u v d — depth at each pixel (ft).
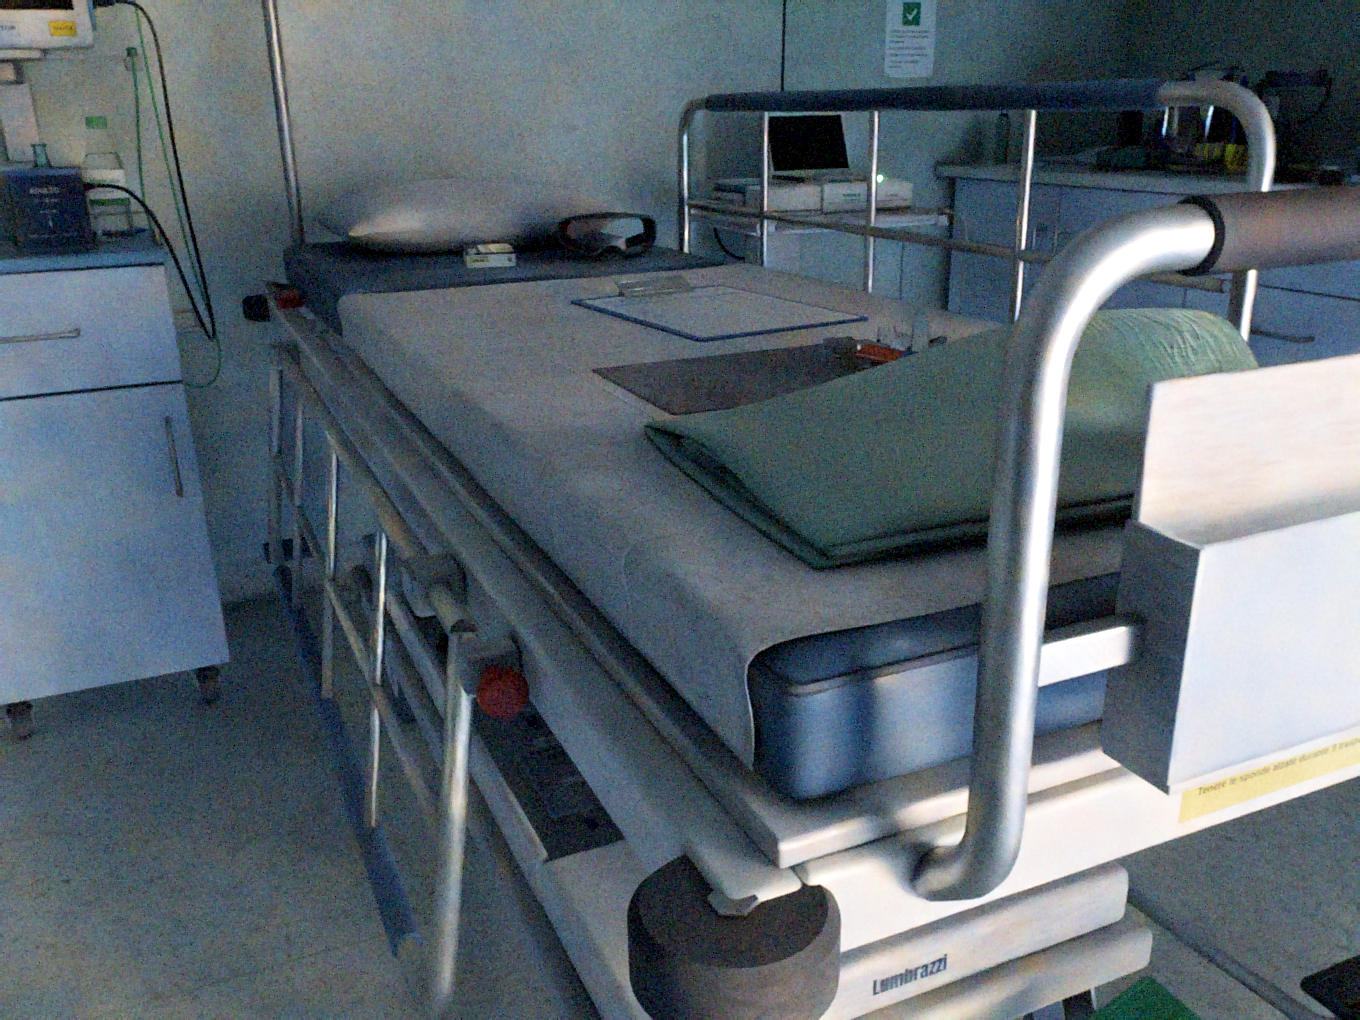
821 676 1.727
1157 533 1.591
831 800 1.834
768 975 1.571
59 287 6.197
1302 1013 3.514
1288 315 7.239
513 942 5.146
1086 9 10.247
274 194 8.026
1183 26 9.955
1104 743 1.752
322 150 8.065
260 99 7.813
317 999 4.839
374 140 8.183
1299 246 1.492
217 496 8.484
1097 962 3.775
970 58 9.923
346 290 5.371
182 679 7.602
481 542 3.094
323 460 8.719
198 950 5.137
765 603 1.885
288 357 5.762
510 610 2.676
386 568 3.708
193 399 8.215
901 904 1.824
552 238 6.781
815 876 1.739
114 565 6.739
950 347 2.966
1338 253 1.538
